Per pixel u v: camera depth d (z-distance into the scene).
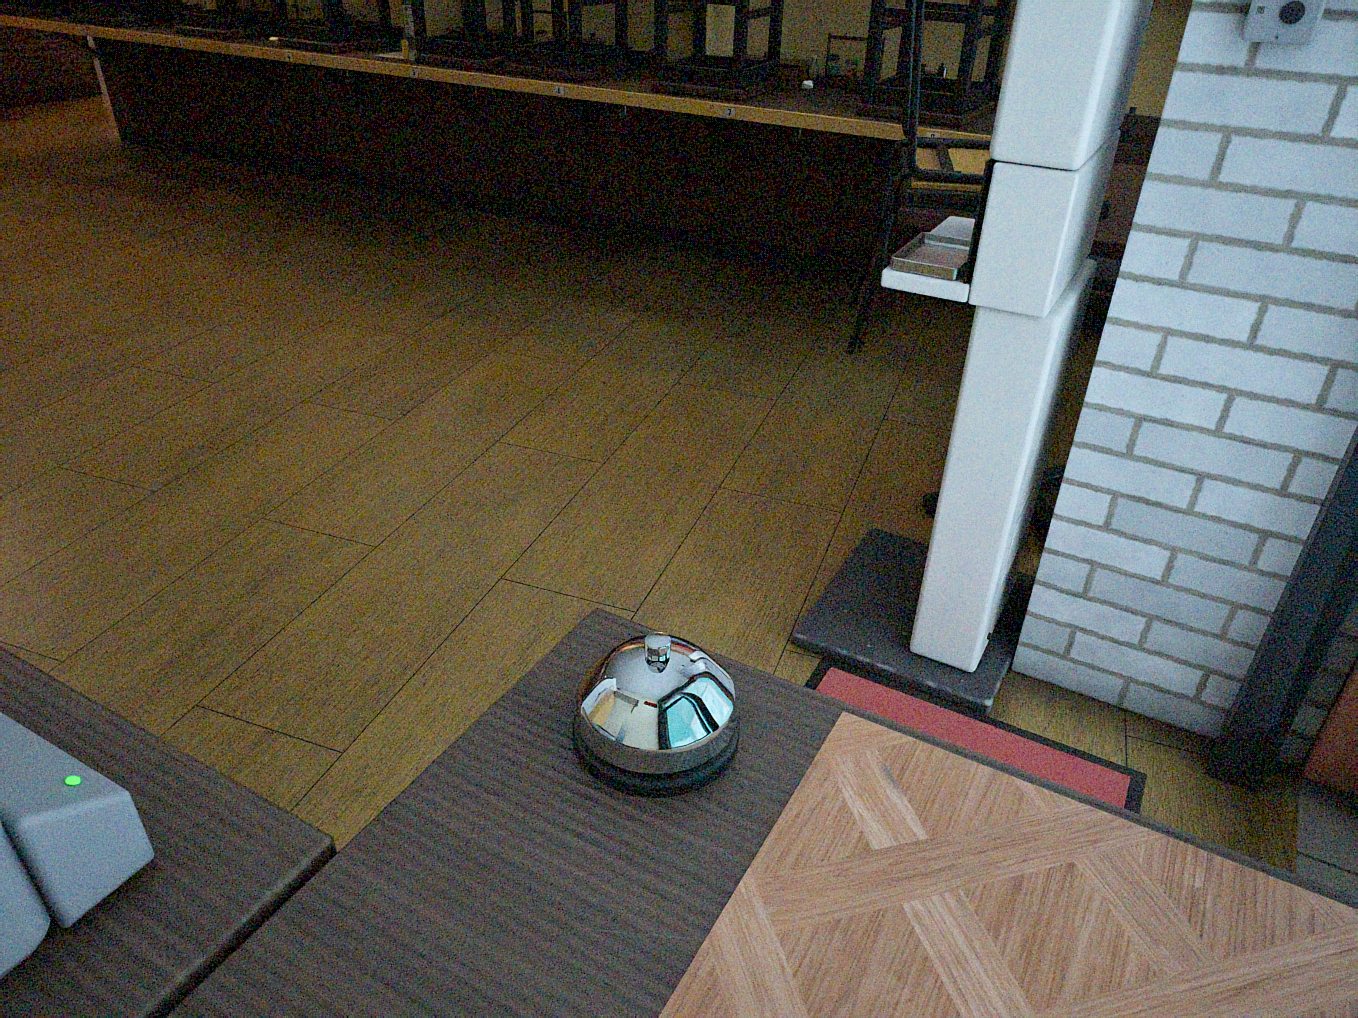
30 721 0.484
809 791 0.456
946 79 3.005
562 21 3.573
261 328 3.270
